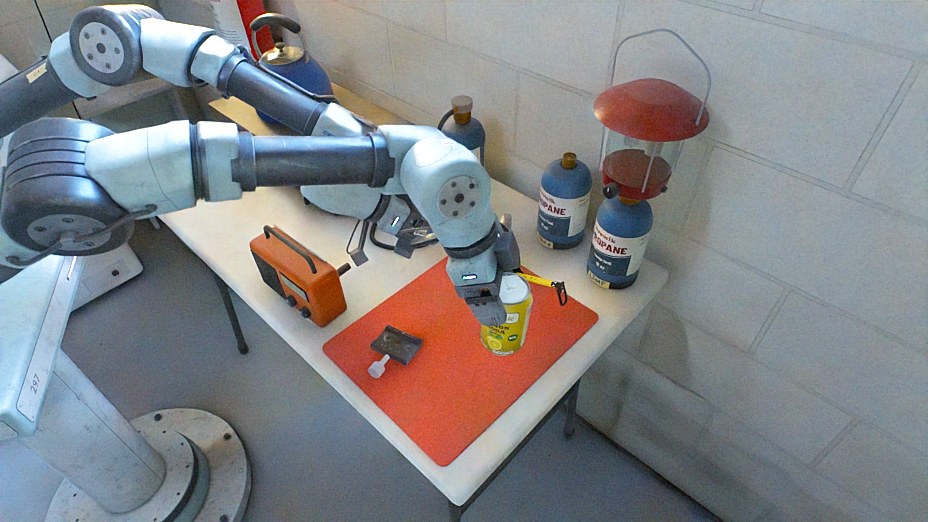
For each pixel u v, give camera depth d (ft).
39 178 1.598
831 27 2.251
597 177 3.606
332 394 5.726
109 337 6.376
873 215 2.528
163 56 2.519
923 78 2.124
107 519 4.426
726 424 4.005
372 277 3.542
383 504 4.900
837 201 2.610
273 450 5.305
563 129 3.589
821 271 2.857
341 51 4.933
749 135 2.742
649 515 4.743
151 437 4.937
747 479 4.168
